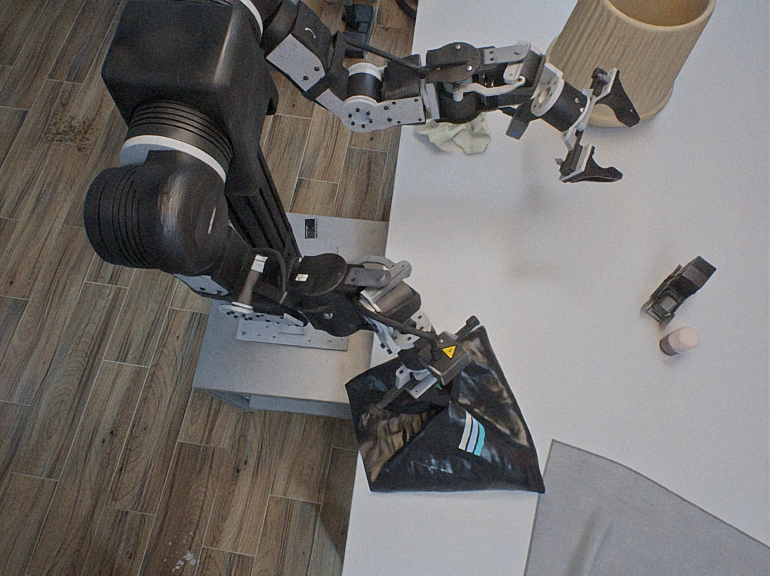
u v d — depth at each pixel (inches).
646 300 33.57
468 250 34.82
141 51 18.71
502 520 28.89
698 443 30.39
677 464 29.97
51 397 62.37
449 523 28.83
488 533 28.66
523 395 31.37
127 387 62.81
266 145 75.42
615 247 34.93
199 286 23.71
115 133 76.11
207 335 46.04
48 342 64.80
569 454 30.11
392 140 75.78
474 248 34.88
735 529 28.72
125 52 18.69
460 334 26.78
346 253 48.93
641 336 32.71
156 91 18.76
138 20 19.24
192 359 64.07
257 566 55.96
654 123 38.58
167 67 18.44
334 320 24.78
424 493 29.39
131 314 66.13
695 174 37.00
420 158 37.43
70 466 59.56
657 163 37.33
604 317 33.16
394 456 29.15
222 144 20.02
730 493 29.42
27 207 71.66
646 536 28.58
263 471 59.41
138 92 18.89
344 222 50.11
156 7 19.48
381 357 32.19
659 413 31.01
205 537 56.95
